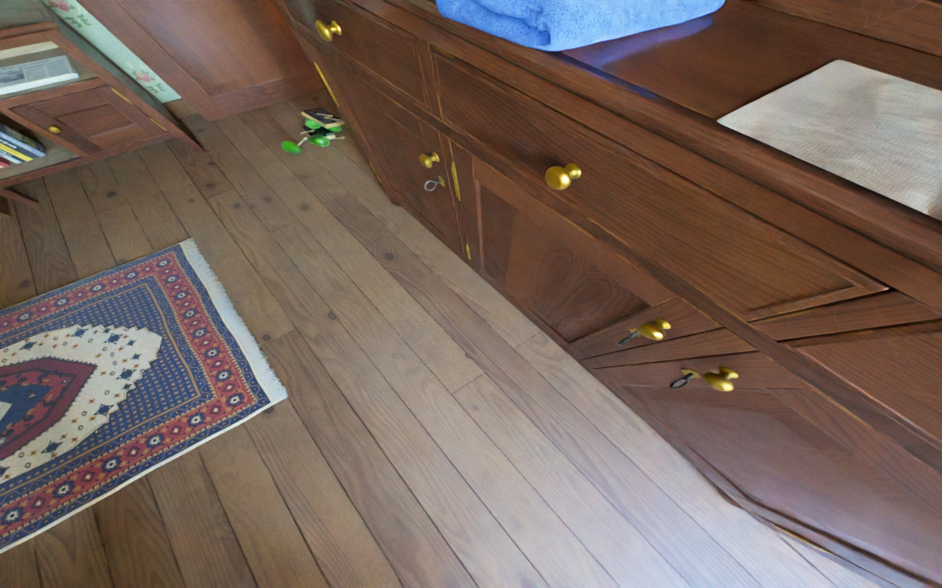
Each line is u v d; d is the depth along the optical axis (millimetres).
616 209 327
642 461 865
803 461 405
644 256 347
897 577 436
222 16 1360
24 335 1041
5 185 1249
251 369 986
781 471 469
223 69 1513
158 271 1175
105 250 1231
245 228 1294
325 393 955
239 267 1193
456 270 1191
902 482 302
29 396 940
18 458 856
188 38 1362
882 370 236
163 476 841
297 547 766
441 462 862
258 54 1534
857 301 214
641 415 815
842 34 265
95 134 1273
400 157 772
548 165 359
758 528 790
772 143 186
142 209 1346
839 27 269
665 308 389
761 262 246
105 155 1343
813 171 174
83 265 1194
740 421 453
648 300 404
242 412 920
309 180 1446
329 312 1097
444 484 835
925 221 155
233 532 781
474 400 947
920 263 166
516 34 239
